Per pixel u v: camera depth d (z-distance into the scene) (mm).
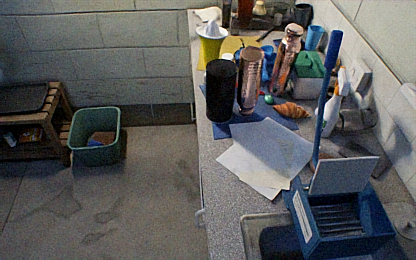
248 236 760
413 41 827
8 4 1525
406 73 859
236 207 818
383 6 941
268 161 927
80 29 1663
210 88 935
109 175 1971
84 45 1739
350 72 1088
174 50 1817
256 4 1584
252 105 991
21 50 1720
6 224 1714
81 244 1652
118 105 2106
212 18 1531
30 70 1827
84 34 1688
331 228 769
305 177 891
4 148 1929
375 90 999
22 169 1984
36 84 1841
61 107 2076
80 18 1615
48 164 2019
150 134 2229
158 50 1808
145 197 1865
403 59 867
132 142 2171
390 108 927
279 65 1051
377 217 696
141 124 2264
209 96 963
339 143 987
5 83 1882
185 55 1850
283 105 1049
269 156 940
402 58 871
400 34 874
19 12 1557
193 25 1508
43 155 1899
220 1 1618
